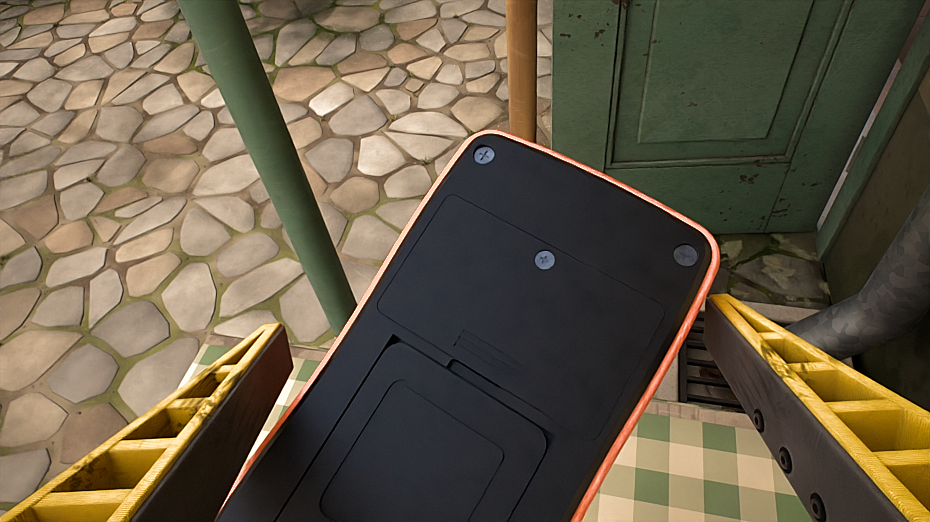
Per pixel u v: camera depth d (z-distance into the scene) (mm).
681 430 350
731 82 1108
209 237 1567
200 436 100
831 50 1050
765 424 108
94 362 1339
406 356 125
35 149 1899
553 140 1221
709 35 1041
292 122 1872
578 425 115
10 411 1278
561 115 1174
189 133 1876
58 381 1316
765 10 1004
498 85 1901
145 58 2203
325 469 120
